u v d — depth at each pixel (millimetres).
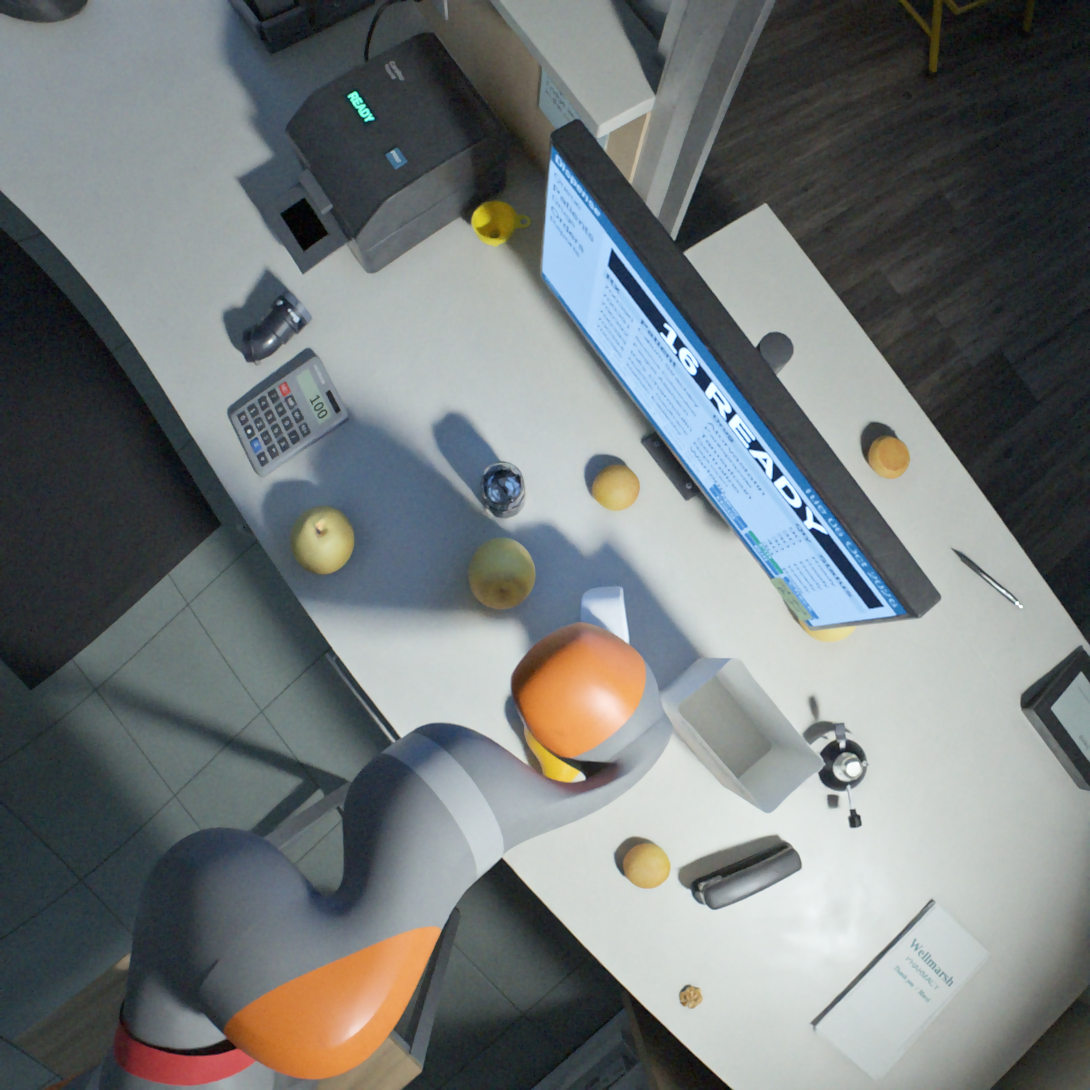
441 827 647
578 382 1130
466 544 1070
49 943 1467
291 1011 505
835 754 1187
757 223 1231
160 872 514
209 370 933
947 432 2353
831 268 2248
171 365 912
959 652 1324
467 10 919
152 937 505
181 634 1618
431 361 1055
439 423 1059
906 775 1285
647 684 844
